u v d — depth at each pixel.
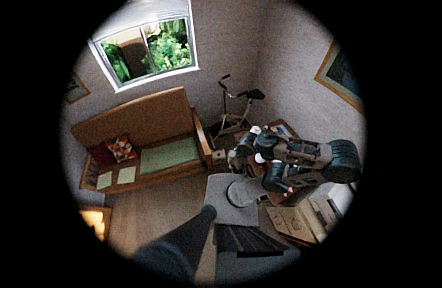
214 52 1.067
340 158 0.151
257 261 0.143
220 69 1.263
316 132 0.816
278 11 0.672
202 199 1.258
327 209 0.428
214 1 0.646
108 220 0.932
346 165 0.133
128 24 0.585
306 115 0.887
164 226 1.024
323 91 0.649
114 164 1.147
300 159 0.223
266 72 1.235
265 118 1.575
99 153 0.980
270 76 1.197
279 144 0.260
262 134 0.308
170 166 1.138
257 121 1.814
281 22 0.717
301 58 0.726
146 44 0.820
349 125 0.503
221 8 0.710
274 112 1.346
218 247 0.209
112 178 1.019
